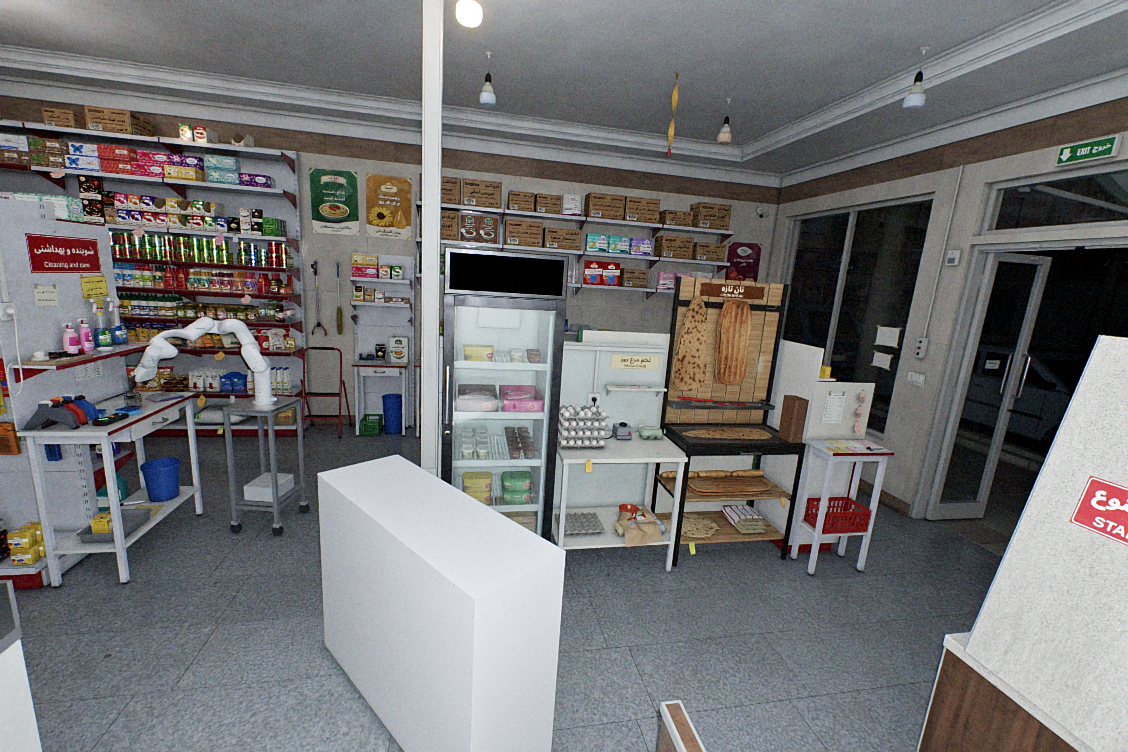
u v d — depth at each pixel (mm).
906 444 4233
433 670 1643
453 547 1679
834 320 5205
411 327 5449
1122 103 2879
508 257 2414
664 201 5770
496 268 2414
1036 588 1184
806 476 3286
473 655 1460
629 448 3092
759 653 2512
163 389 4897
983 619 1278
